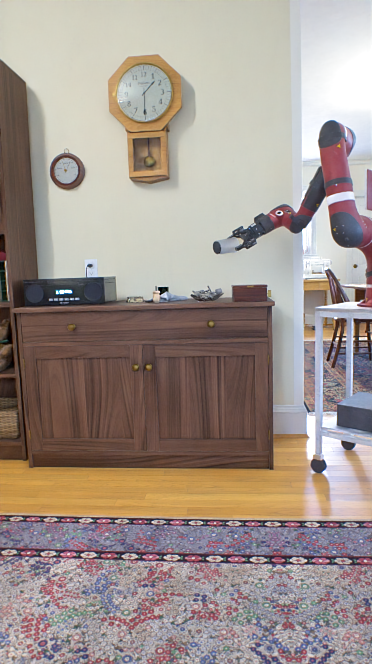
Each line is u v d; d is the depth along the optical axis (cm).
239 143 237.7
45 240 253.2
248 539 156.9
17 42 240.8
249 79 233.2
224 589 132.1
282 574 137.8
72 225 250.8
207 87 235.5
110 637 115.1
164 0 231.8
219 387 211.1
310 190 205.1
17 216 228.5
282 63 230.9
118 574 140.2
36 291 221.2
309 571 138.6
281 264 243.7
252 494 190.0
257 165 238.4
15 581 138.0
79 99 241.9
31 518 175.0
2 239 248.8
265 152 237.2
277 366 250.8
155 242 248.1
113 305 209.5
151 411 214.6
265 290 204.3
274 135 235.7
